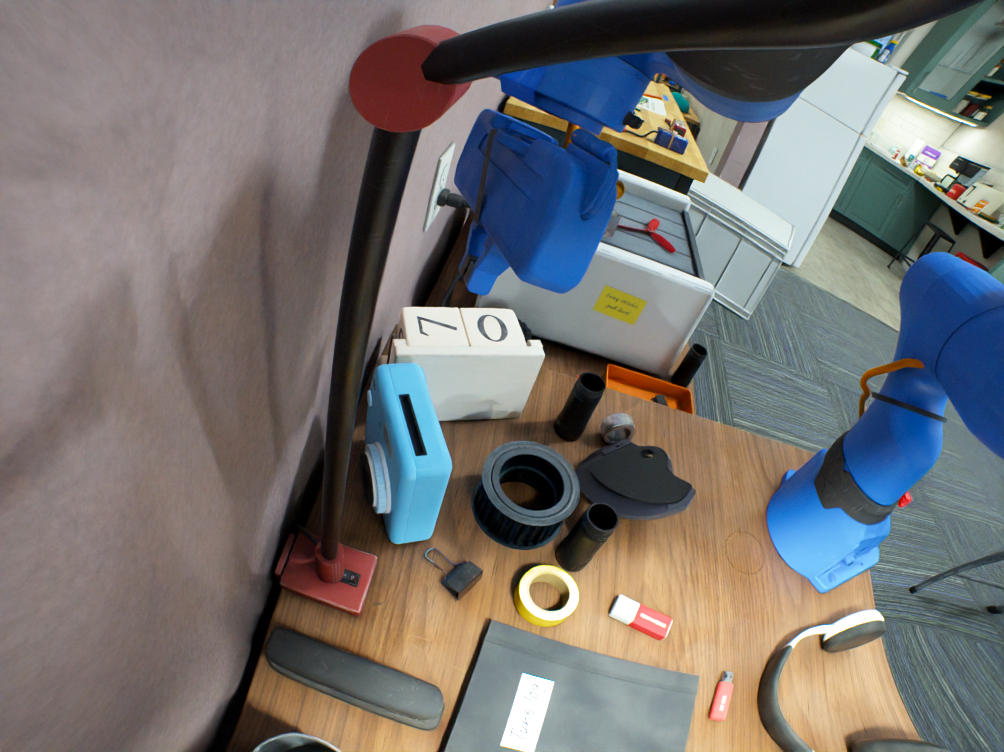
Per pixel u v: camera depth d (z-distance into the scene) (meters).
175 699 0.239
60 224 0.108
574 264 0.305
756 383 2.094
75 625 0.152
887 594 1.490
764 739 0.408
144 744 0.221
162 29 0.118
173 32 0.122
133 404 0.167
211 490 0.268
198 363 0.222
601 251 0.784
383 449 0.447
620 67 0.293
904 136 4.008
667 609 0.503
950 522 1.863
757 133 2.456
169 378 0.195
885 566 1.582
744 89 0.213
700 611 0.509
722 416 1.893
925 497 1.933
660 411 0.700
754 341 2.308
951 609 1.511
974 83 3.421
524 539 0.512
